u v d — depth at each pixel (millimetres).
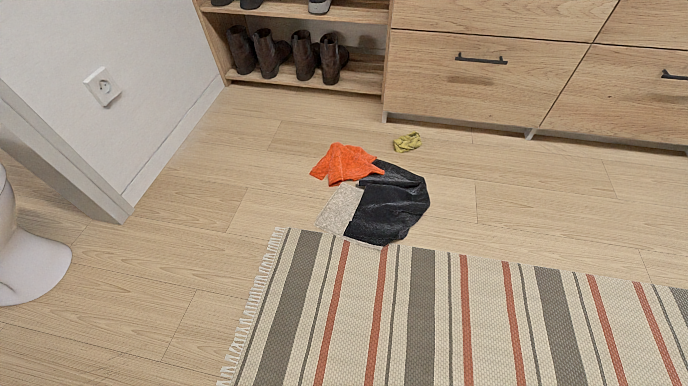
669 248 933
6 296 853
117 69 930
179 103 1212
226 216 1037
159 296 875
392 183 1029
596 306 828
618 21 839
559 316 815
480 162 1162
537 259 920
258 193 1094
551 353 762
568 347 770
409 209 967
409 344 781
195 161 1196
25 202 1091
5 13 656
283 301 854
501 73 1018
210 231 1002
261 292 876
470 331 797
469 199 1059
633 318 808
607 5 816
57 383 750
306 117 1344
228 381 742
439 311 829
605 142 1213
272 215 1035
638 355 756
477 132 1263
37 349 797
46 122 764
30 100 724
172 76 1154
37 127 734
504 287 865
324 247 953
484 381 729
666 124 1041
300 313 833
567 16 854
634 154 1170
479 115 1161
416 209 971
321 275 898
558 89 1021
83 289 892
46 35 736
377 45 1532
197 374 755
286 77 1430
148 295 878
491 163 1158
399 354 768
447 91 1110
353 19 1127
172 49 1134
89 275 918
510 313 822
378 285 876
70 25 784
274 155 1207
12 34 673
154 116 1098
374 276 892
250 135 1280
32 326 832
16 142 726
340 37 1538
